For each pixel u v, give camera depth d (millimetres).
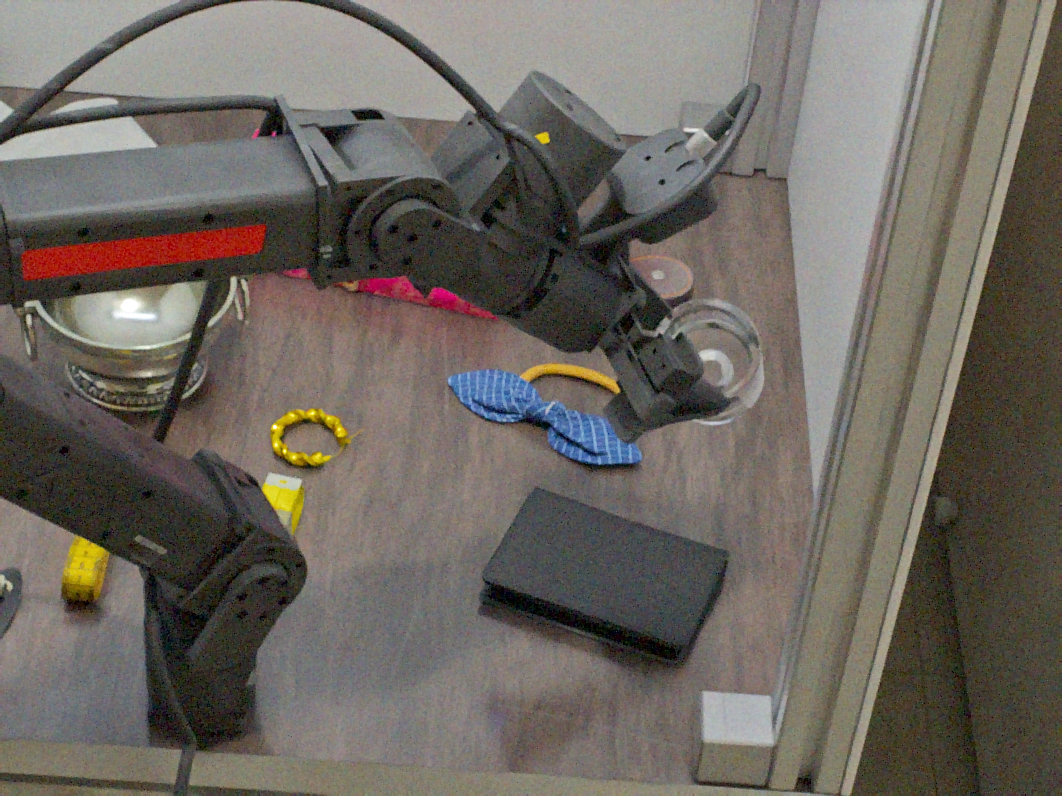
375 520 1457
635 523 1453
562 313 1241
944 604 2431
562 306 1238
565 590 1405
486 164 1177
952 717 2321
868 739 2293
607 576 1416
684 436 1533
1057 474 2009
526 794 1334
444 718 1347
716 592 1434
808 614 1231
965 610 2327
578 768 1328
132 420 1506
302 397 1533
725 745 1305
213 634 1262
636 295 1255
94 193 1076
